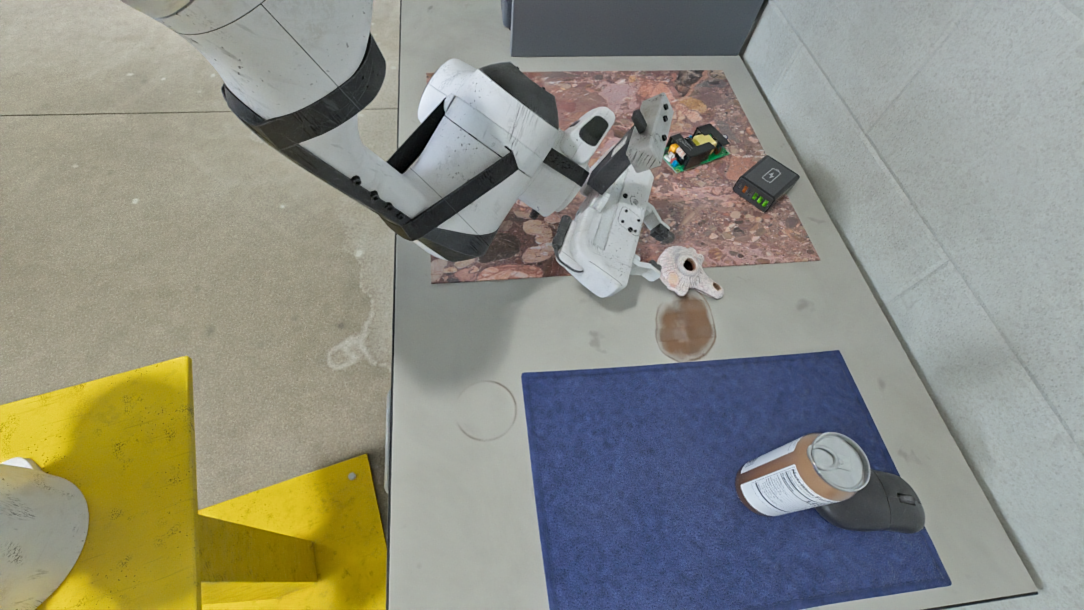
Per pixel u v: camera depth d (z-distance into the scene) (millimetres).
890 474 472
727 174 709
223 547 790
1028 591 454
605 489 471
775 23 785
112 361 1446
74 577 473
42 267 1591
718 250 635
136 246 1657
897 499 448
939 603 444
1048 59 429
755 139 753
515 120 390
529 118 392
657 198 675
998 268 481
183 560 487
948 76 517
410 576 426
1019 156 456
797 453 379
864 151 630
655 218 593
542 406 509
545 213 534
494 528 450
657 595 428
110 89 2043
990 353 494
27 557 439
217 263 1645
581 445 491
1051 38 426
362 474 1321
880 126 604
